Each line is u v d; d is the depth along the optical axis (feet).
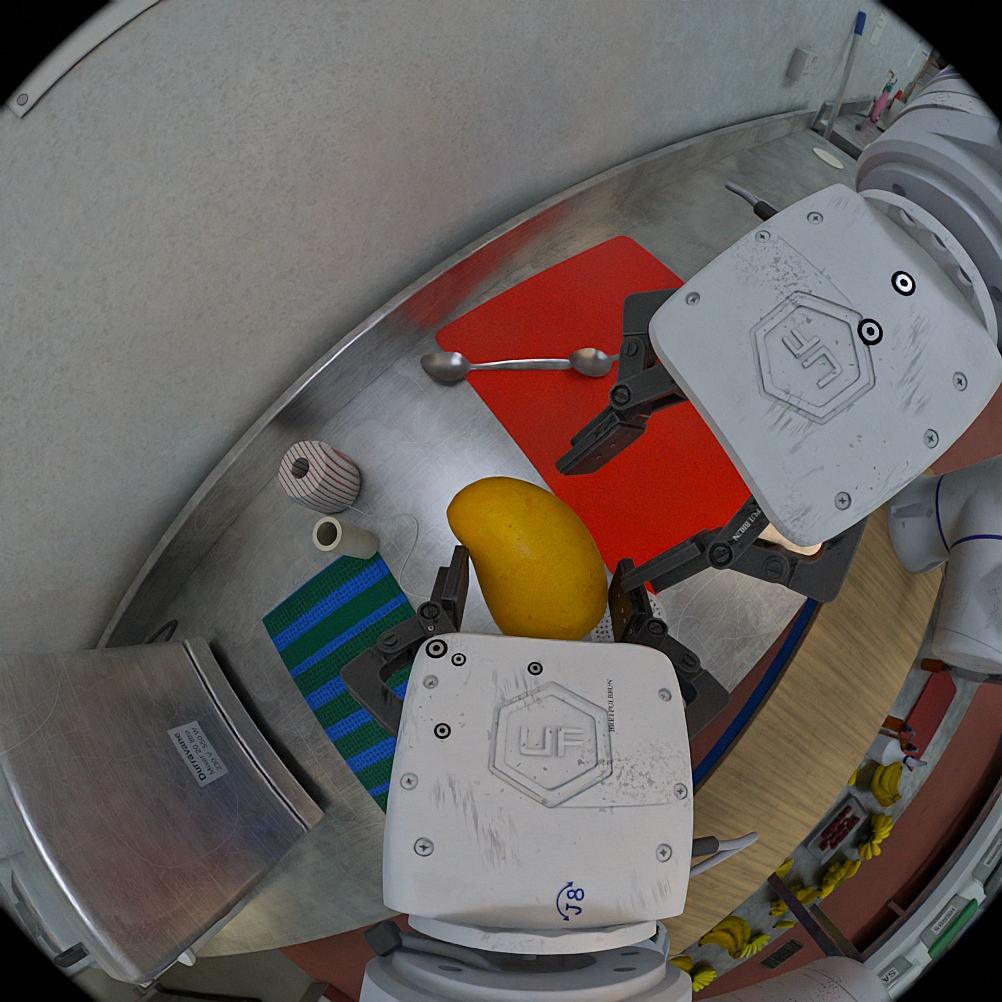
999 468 0.713
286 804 1.021
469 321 1.469
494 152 0.989
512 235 1.293
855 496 0.250
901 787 2.274
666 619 1.179
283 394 1.214
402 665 0.500
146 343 0.711
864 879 2.330
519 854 0.229
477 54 0.594
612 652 0.411
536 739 0.325
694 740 3.546
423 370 1.455
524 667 0.393
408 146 0.798
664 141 1.358
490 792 0.278
